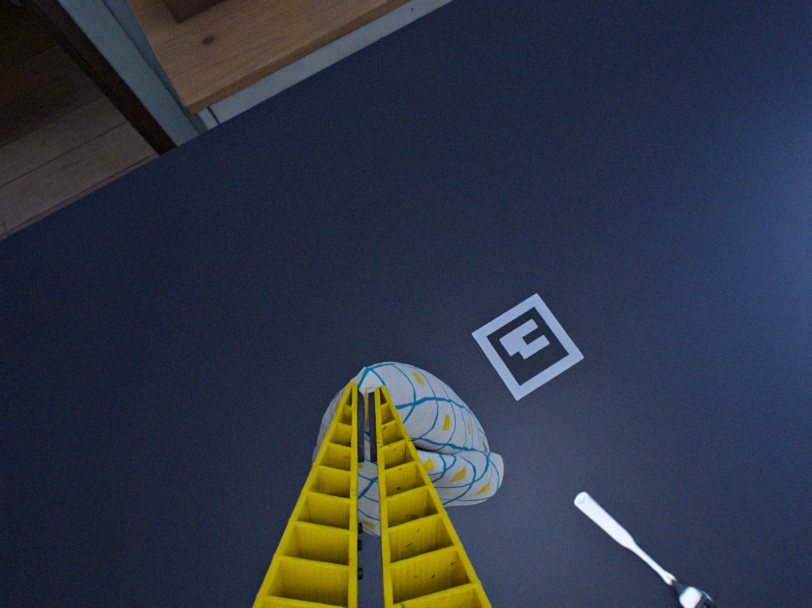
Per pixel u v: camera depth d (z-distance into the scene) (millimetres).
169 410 683
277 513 638
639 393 647
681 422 634
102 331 721
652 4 809
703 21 794
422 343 684
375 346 688
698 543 596
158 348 708
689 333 664
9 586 636
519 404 654
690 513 606
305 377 683
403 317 696
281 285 722
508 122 769
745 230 697
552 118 765
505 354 672
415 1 907
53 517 655
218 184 774
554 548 605
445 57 809
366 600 604
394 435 164
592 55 791
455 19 828
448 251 718
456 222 730
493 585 599
